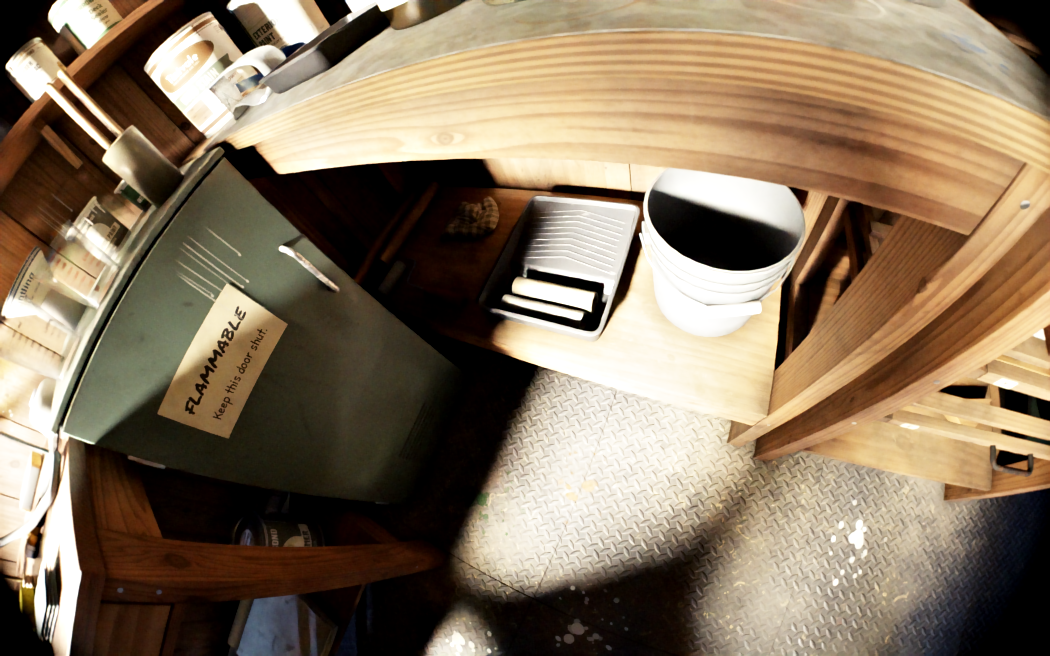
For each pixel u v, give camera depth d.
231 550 0.364
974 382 0.448
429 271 0.928
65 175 0.321
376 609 0.793
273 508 0.913
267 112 0.309
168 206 0.314
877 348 0.251
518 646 0.668
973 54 0.068
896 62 0.079
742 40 0.110
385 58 0.228
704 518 0.712
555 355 0.702
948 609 0.329
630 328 0.682
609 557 0.734
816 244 0.618
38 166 0.265
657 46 0.131
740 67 0.121
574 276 0.754
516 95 0.211
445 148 0.285
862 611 0.447
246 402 0.467
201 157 0.387
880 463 0.489
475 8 0.239
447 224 0.966
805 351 0.419
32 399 0.270
